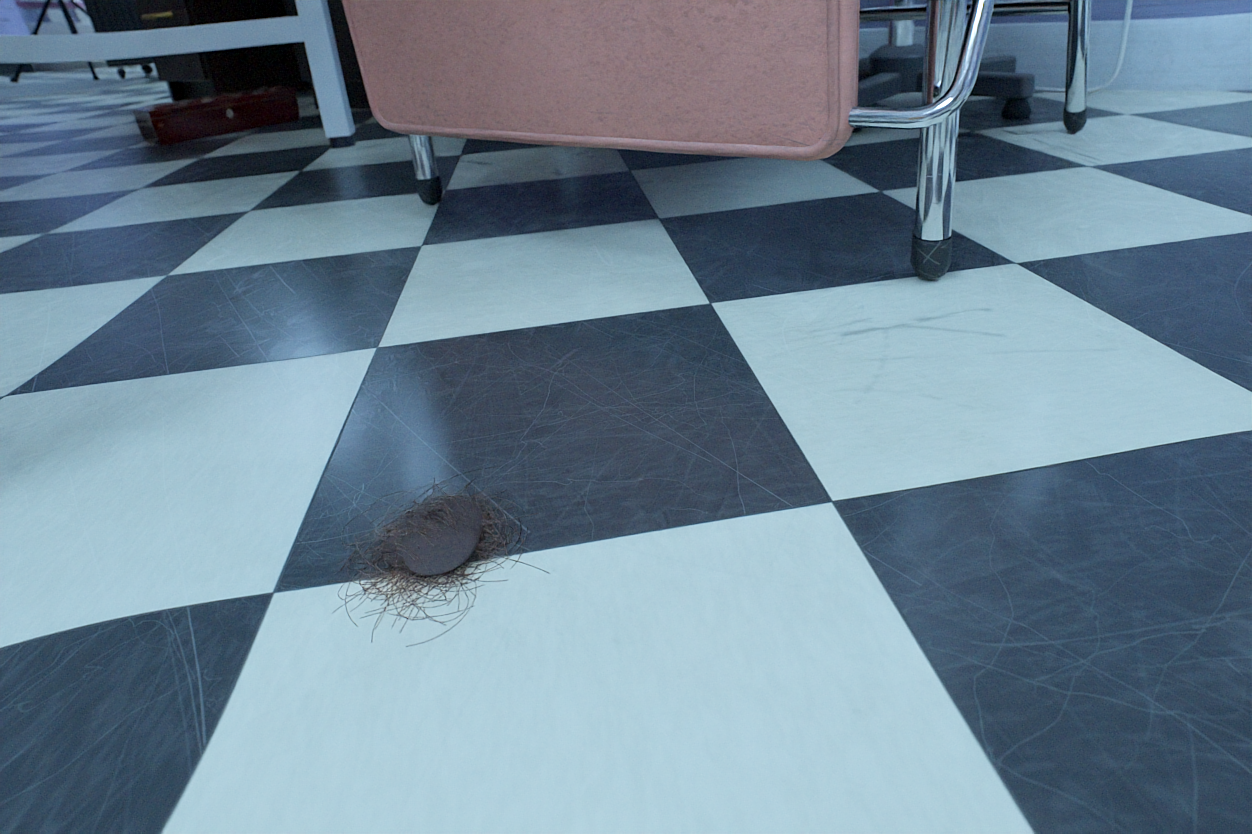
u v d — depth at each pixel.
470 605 0.293
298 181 1.078
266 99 1.728
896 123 0.465
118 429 0.443
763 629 0.271
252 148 1.393
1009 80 1.088
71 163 1.402
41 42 1.200
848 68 0.471
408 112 0.731
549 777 0.225
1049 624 0.262
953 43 0.490
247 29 1.232
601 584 0.298
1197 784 0.214
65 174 1.293
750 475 0.356
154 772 0.239
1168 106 1.102
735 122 0.522
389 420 0.430
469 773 0.228
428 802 0.220
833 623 0.271
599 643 0.271
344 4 0.721
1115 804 0.208
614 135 0.592
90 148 1.573
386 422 0.428
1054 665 0.247
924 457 0.359
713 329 0.509
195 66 2.141
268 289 0.655
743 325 0.511
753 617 0.277
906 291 0.545
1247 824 0.208
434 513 0.327
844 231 0.683
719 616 0.278
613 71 0.560
